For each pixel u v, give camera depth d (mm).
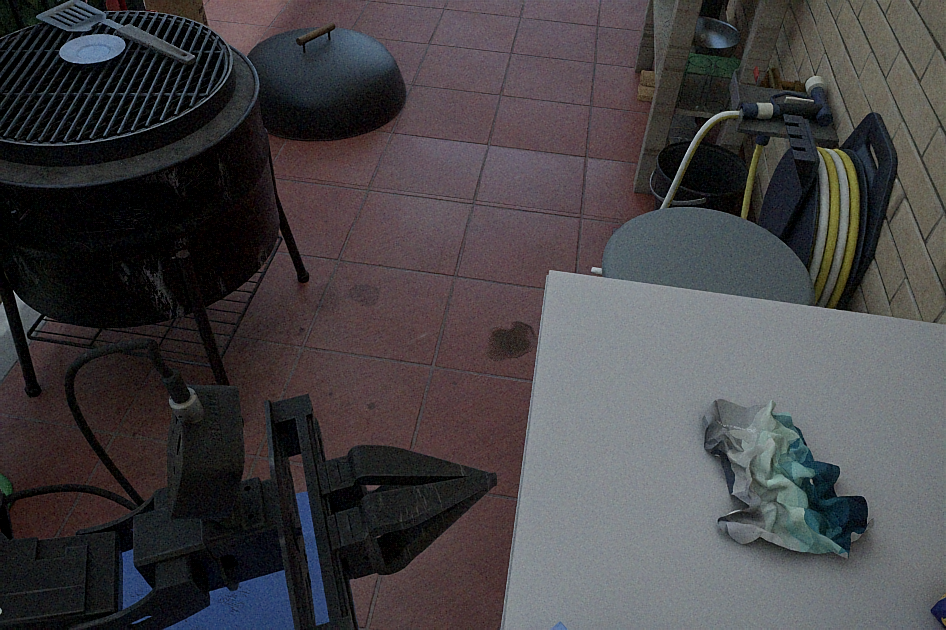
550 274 1006
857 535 730
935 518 774
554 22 3267
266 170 1613
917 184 1225
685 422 847
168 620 379
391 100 2657
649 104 2826
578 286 992
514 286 2116
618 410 855
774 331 951
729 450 804
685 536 750
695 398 871
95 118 1677
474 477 416
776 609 701
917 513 778
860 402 877
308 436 426
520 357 1937
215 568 382
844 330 957
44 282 1449
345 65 2583
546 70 2971
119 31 1493
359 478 399
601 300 976
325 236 2230
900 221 1266
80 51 1465
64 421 1743
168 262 1451
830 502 758
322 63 2572
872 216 1350
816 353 928
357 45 2679
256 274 2107
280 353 1913
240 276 1604
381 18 3225
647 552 736
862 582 723
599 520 758
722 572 725
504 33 3175
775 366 910
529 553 731
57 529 1557
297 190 2377
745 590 713
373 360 1909
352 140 2580
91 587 375
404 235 2248
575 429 834
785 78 2046
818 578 724
